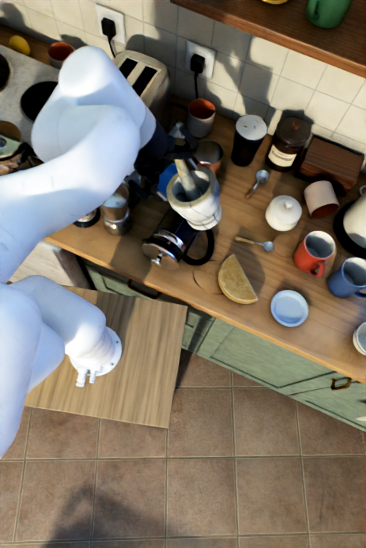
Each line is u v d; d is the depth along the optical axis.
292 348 0.960
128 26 1.052
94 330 0.640
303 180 1.128
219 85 1.096
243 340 1.237
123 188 0.895
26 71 1.092
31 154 0.900
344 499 1.664
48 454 1.635
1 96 1.055
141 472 1.639
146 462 1.654
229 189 1.097
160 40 1.048
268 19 0.710
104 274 1.212
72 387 0.892
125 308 0.966
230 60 1.012
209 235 1.014
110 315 0.957
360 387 1.126
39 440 1.651
